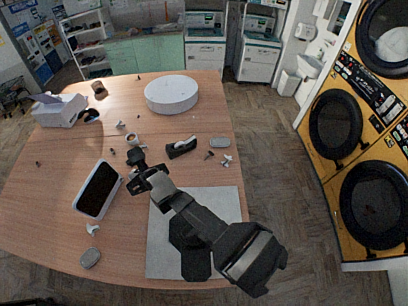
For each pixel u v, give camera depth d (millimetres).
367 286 865
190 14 1923
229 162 796
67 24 2961
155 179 397
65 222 584
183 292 1005
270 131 1974
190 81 1046
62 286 900
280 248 222
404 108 591
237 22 2116
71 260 492
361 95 933
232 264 211
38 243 504
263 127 2010
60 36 2918
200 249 511
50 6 2446
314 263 1091
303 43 1859
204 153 824
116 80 1254
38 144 843
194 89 988
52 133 901
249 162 1707
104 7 1699
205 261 487
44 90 2506
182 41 2009
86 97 1090
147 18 2054
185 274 460
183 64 2320
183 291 1010
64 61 3301
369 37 768
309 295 932
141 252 549
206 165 784
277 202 1448
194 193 689
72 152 812
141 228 605
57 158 784
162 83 1033
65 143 850
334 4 1157
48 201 631
